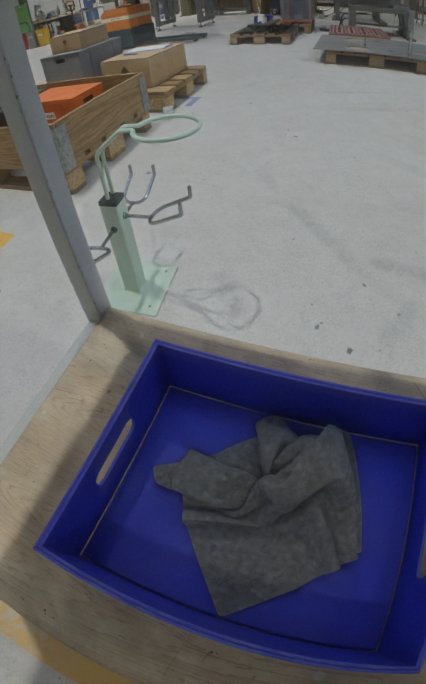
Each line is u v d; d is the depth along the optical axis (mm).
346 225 1118
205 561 320
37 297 1078
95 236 1284
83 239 589
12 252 1291
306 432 430
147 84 2293
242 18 7795
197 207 1329
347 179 1337
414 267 920
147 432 472
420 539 254
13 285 1140
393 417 358
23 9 12577
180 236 1208
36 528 379
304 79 2567
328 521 323
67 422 509
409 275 901
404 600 211
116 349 610
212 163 1590
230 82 2685
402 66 2828
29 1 9974
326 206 1216
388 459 370
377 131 1667
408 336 755
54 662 336
